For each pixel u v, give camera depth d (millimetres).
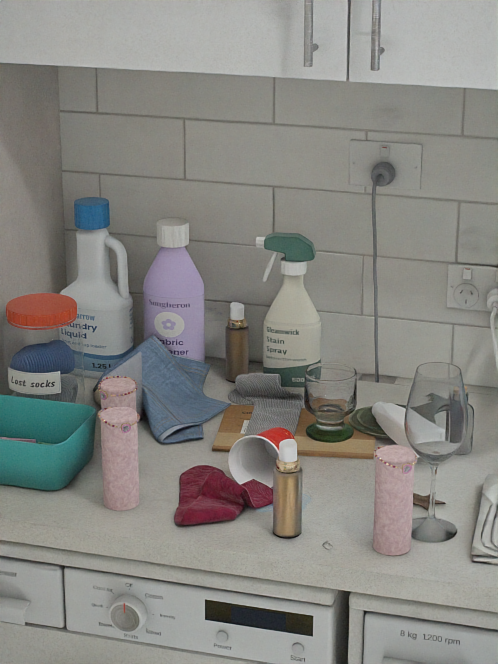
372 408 2305
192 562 1976
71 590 2090
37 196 2484
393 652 1976
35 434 2252
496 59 1971
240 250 2524
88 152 2544
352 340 2519
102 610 2086
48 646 2139
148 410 2309
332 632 1999
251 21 2048
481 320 2444
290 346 2400
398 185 2400
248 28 2053
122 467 2040
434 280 2444
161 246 2423
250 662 2050
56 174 2551
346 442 2263
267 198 2480
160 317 2436
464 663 1951
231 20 2056
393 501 1915
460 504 2080
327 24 2020
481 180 2368
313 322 2392
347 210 2447
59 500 2091
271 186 2473
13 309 2305
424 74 2005
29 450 2094
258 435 2128
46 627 2131
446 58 1989
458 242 2413
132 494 2061
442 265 2432
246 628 2029
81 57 2135
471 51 1977
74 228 2598
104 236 2457
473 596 1875
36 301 2340
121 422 2018
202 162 2492
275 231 2495
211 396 2443
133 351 2434
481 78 1985
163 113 2483
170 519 2038
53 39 2139
